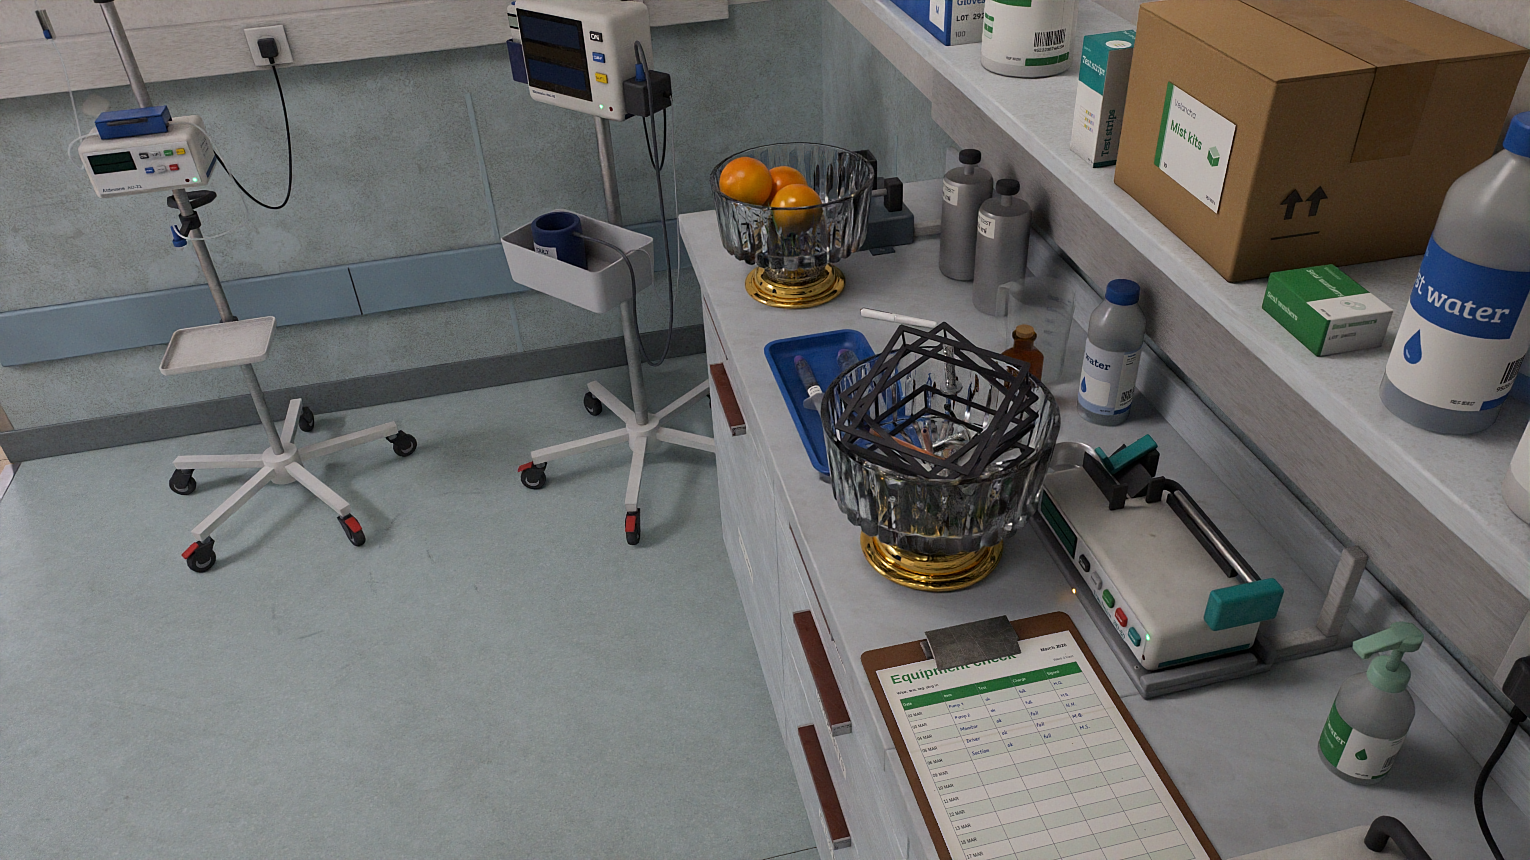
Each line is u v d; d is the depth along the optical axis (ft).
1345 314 2.446
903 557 3.982
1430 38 2.639
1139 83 3.043
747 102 9.493
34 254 8.869
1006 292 5.365
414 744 7.142
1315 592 3.868
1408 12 2.810
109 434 9.881
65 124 8.375
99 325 9.247
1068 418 4.759
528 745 7.096
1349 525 3.492
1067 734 3.410
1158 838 3.110
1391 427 2.269
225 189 8.917
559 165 9.434
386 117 8.882
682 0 8.725
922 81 7.101
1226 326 2.721
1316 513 3.904
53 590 8.471
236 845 6.594
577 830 6.577
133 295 9.187
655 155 7.148
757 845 6.445
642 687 7.445
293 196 9.073
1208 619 3.417
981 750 3.376
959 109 6.123
